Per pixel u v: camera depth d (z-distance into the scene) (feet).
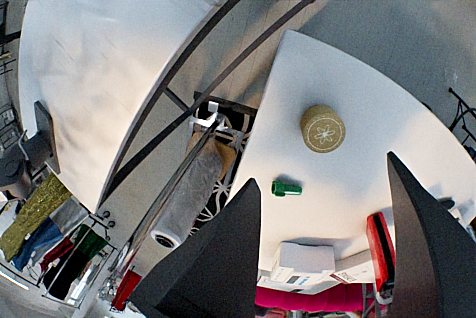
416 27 1.404
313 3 1.911
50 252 4.435
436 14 0.990
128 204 6.485
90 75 0.503
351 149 0.496
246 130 3.426
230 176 4.153
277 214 0.740
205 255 0.211
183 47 0.425
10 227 2.761
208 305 0.194
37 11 0.340
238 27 2.425
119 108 0.555
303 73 0.419
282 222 0.764
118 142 0.652
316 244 0.813
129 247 1.213
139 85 0.487
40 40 0.439
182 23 0.363
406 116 0.378
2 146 5.445
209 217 5.361
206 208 5.127
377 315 1.193
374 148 0.469
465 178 0.353
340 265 0.831
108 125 0.615
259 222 0.315
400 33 1.628
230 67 2.421
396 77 2.072
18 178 0.550
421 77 1.841
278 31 2.322
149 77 0.466
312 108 0.441
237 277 0.246
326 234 0.750
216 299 0.206
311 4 1.931
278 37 2.377
